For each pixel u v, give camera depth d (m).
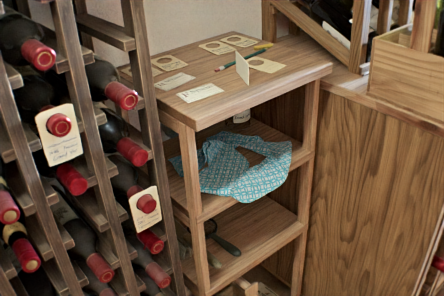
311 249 1.280
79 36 0.843
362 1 0.909
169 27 1.004
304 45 1.185
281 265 1.449
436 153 0.824
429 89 0.788
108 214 0.760
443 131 0.789
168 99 0.797
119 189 0.801
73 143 0.632
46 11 0.800
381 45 0.833
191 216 0.891
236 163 1.025
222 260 1.099
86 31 0.753
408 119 0.844
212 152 1.052
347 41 1.020
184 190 0.951
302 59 0.937
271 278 1.572
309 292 1.379
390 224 0.994
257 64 0.922
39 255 0.841
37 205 0.657
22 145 0.602
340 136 1.016
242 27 1.152
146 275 0.980
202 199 0.922
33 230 0.754
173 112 0.775
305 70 0.884
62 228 0.757
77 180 0.638
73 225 0.824
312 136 1.036
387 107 0.874
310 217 1.225
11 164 0.753
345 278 1.204
